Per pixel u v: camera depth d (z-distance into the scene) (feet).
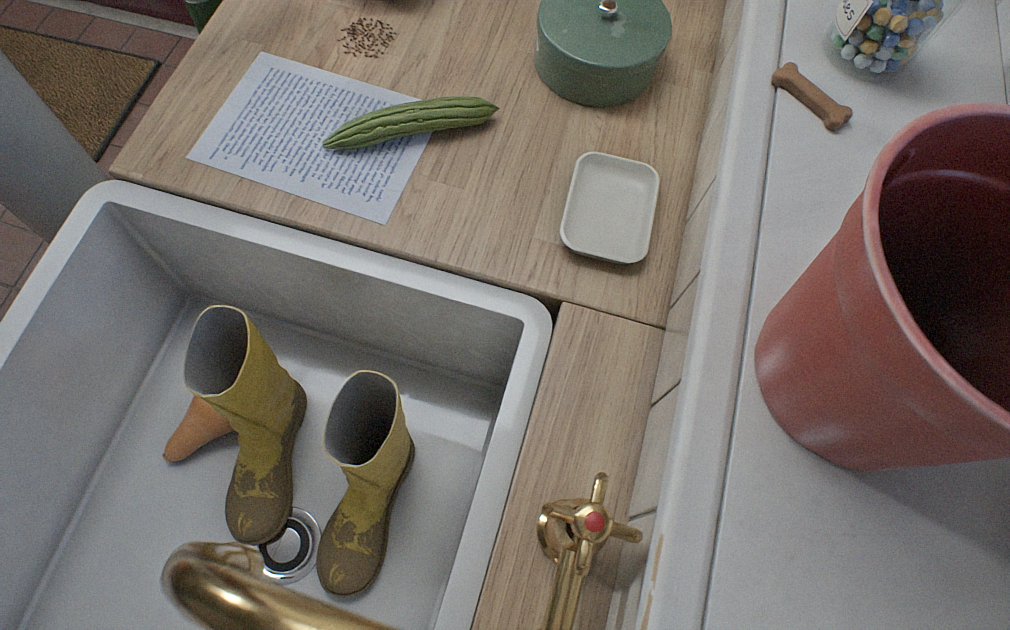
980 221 1.075
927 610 1.102
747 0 1.771
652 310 2.047
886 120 1.571
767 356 1.210
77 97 5.965
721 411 1.243
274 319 2.844
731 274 1.370
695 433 1.223
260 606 0.634
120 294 2.401
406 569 2.447
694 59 2.509
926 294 1.250
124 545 2.436
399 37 2.497
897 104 1.596
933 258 1.184
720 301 1.342
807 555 1.136
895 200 1.064
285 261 2.201
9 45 6.210
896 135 0.881
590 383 1.938
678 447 1.221
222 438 2.626
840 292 0.907
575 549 1.506
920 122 0.893
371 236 2.120
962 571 1.132
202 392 2.014
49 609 2.326
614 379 1.946
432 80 2.410
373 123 2.170
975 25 1.736
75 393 2.294
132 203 2.176
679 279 2.011
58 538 2.401
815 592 1.110
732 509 1.166
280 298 2.573
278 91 2.359
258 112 2.315
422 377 2.771
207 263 2.457
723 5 2.647
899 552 1.143
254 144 2.254
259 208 2.148
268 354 2.141
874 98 1.600
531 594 1.687
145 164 2.206
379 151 2.261
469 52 2.477
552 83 2.375
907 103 1.599
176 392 2.698
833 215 1.445
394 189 2.197
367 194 2.184
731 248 1.397
